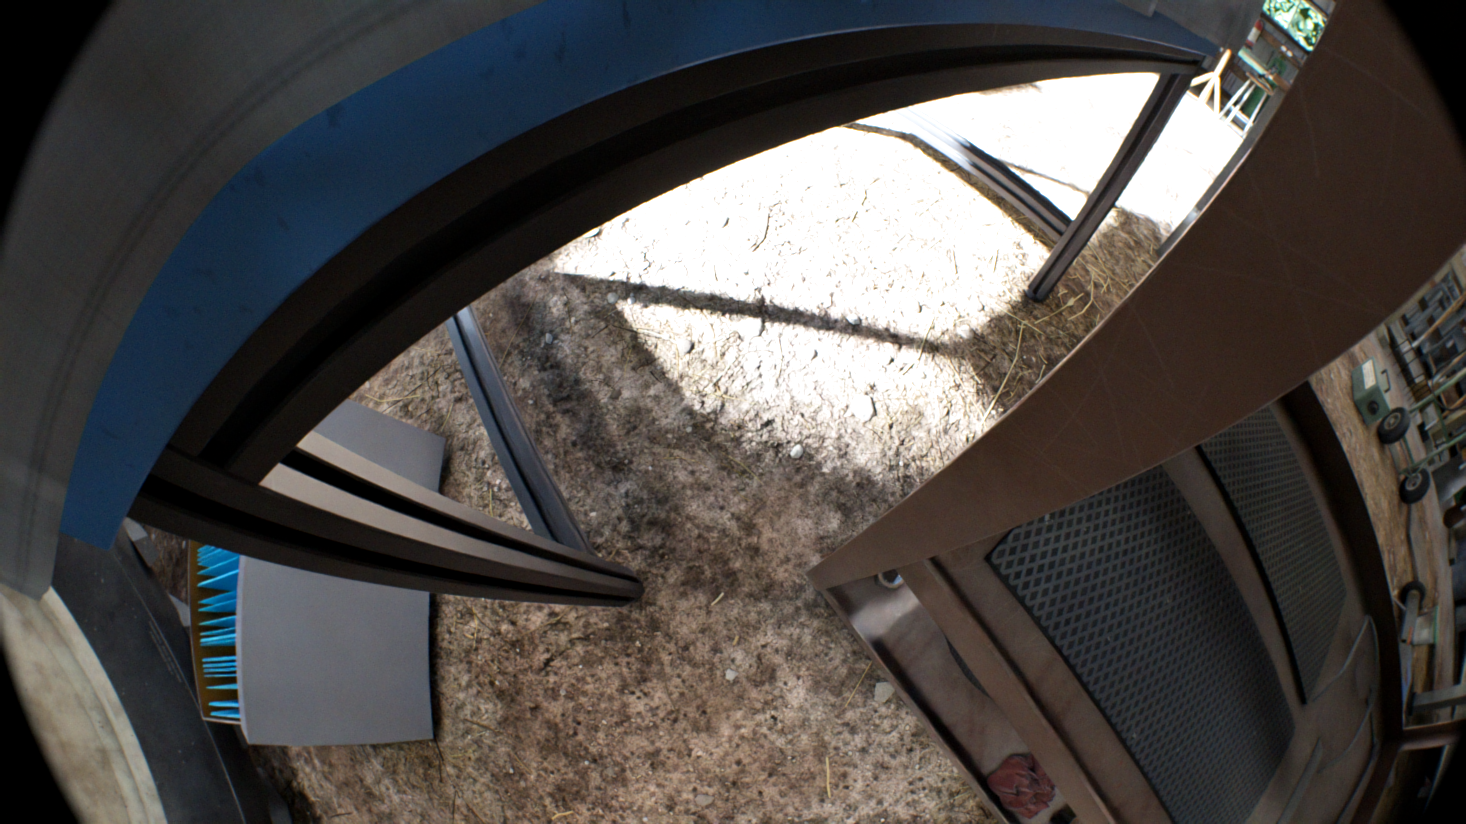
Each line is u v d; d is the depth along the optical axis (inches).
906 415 31.92
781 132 5.42
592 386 33.26
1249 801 5.52
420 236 3.60
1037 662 9.09
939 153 44.59
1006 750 18.67
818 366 33.52
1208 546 9.50
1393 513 23.13
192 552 16.54
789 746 23.80
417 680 23.00
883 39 4.68
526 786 22.33
